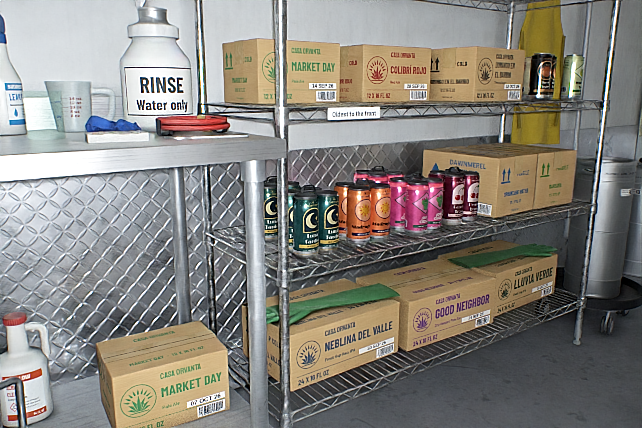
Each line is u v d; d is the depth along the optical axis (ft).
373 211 4.974
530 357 6.865
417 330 5.635
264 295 3.954
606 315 8.141
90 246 4.929
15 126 3.887
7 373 4.125
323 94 5.080
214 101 5.362
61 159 2.915
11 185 4.478
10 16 4.268
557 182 6.567
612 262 7.614
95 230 4.928
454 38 7.080
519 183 6.140
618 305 7.385
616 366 6.645
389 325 5.463
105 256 5.023
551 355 6.917
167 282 5.419
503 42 7.642
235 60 4.925
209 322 5.618
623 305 7.394
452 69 5.660
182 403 4.246
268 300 5.528
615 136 9.833
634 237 9.727
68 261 4.845
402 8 6.495
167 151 3.237
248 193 3.754
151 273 5.307
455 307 5.893
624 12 9.267
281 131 4.014
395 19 6.465
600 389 6.135
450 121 7.327
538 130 8.078
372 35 6.315
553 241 9.306
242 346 5.949
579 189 7.679
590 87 9.100
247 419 4.348
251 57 4.696
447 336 5.913
